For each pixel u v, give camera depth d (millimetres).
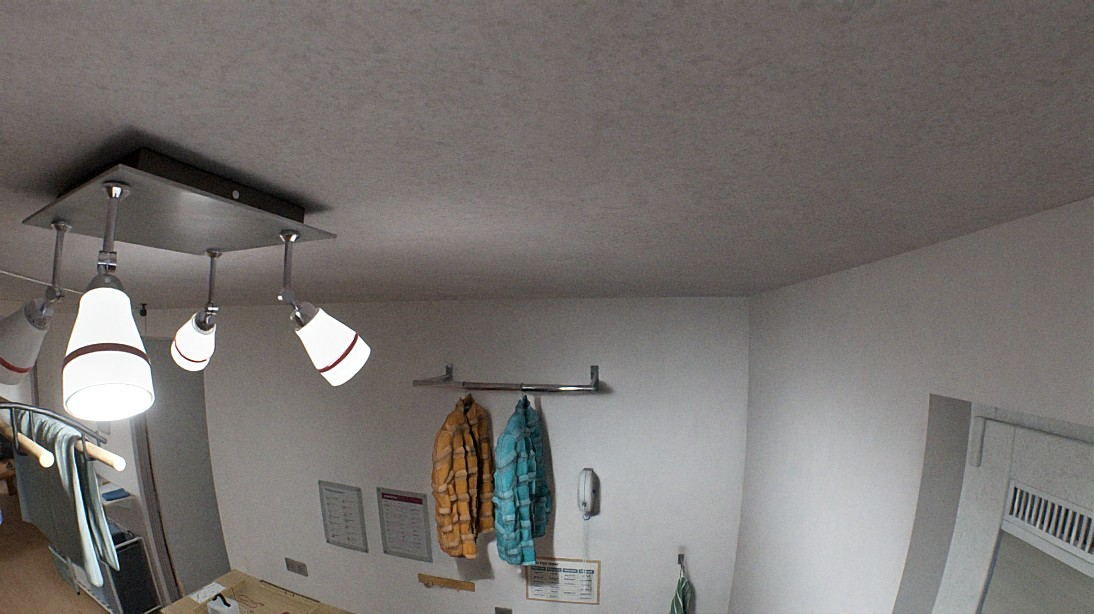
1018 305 329
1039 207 271
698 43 158
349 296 1459
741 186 343
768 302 1318
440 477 1174
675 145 269
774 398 1247
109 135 165
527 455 1245
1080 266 234
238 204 266
